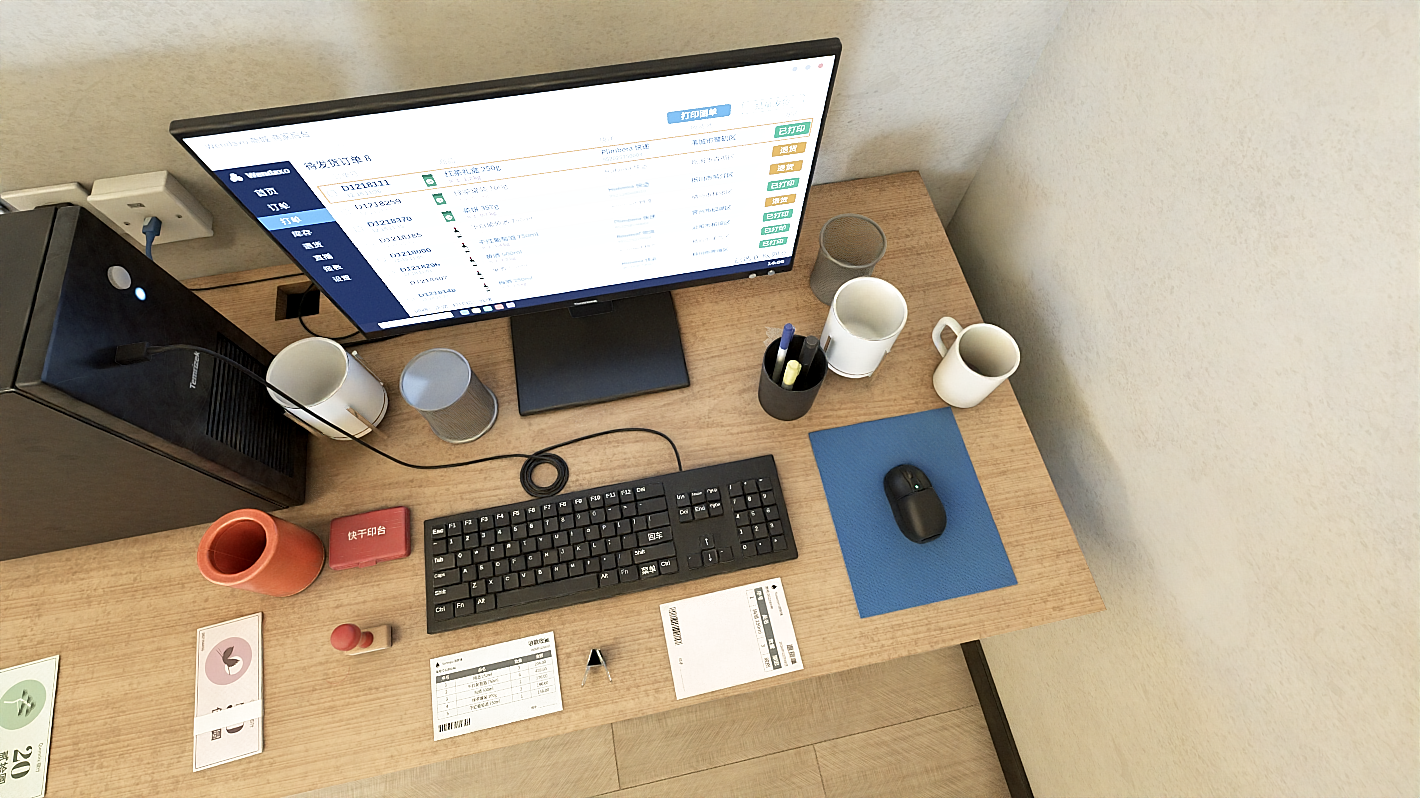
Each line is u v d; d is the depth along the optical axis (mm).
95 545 774
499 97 520
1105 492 906
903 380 887
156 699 709
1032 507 819
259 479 706
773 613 760
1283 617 669
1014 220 1001
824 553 790
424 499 806
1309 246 579
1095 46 780
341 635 672
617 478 822
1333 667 626
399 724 705
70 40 616
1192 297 709
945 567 783
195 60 657
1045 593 777
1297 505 633
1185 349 731
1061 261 911
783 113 595
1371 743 602
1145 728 911
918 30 802
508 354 889
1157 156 721
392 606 754
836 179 1024
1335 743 637
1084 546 974
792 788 1341
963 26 810
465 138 548
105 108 683
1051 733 1162
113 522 715
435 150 553
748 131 606
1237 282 654
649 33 733
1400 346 523
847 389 879
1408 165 496
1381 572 568
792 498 817
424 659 732
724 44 765
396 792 1322
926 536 776
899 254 971
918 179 1031
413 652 735
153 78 665
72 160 728
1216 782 799
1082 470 947
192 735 696
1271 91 587
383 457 826
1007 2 791
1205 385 713
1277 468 647
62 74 643
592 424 851
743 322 918
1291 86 570
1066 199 878
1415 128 488
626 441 842
